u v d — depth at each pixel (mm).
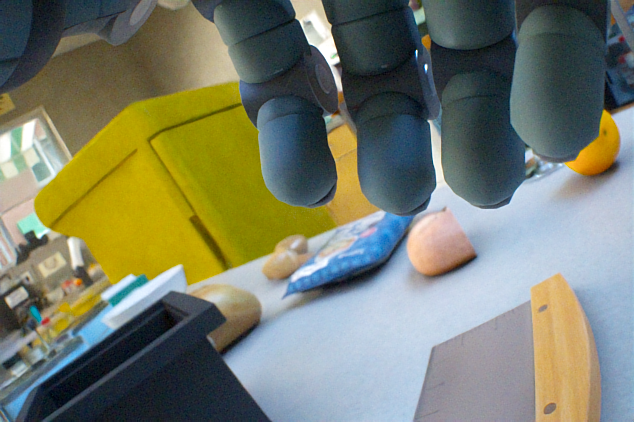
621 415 180
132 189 1645
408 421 280
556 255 351
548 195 461
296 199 110
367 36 102
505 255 406
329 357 429
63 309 1329
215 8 108
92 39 4282
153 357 286
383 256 554
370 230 600
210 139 1773
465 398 262
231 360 566
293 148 107
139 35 4424
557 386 207
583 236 348
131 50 4557
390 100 105
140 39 4442
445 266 439
